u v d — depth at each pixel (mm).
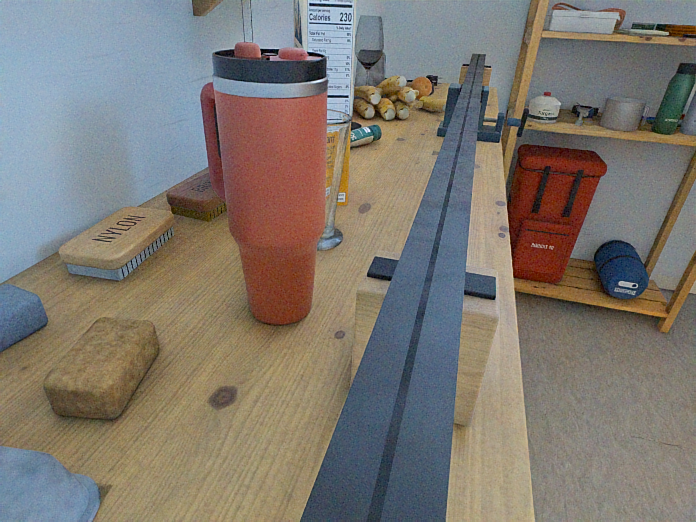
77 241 461
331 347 381
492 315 266
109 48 527
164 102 638
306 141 315
